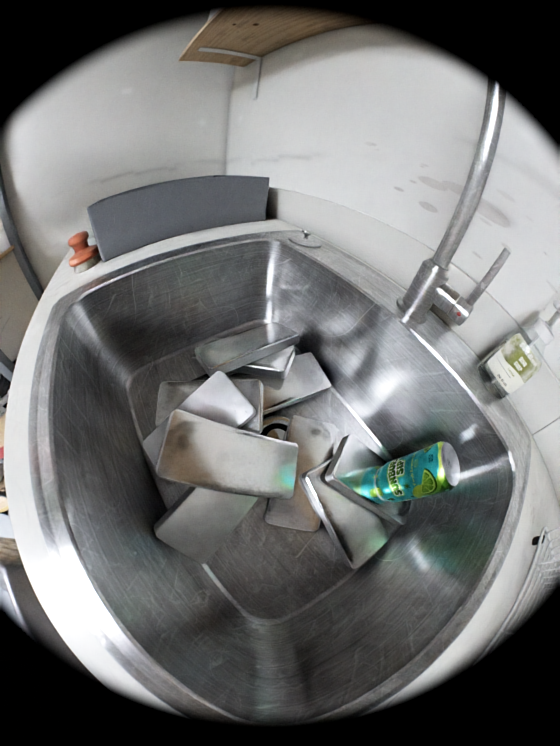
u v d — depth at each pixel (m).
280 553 0.212
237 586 0.172
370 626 0.070
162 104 0.198
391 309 0.235
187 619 0.074
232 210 0.366
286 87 0.163
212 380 0.283
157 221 0.289
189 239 0.328
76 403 0.157
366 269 0.305
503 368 0.140
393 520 0.217
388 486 0.214
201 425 0.220
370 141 0.178
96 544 0.074
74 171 0.219
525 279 0.107
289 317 0.423
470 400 0.166
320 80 0.113
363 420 0.348
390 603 0.090
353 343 0.307
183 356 0.405
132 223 0.259
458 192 0.132
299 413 0.355
